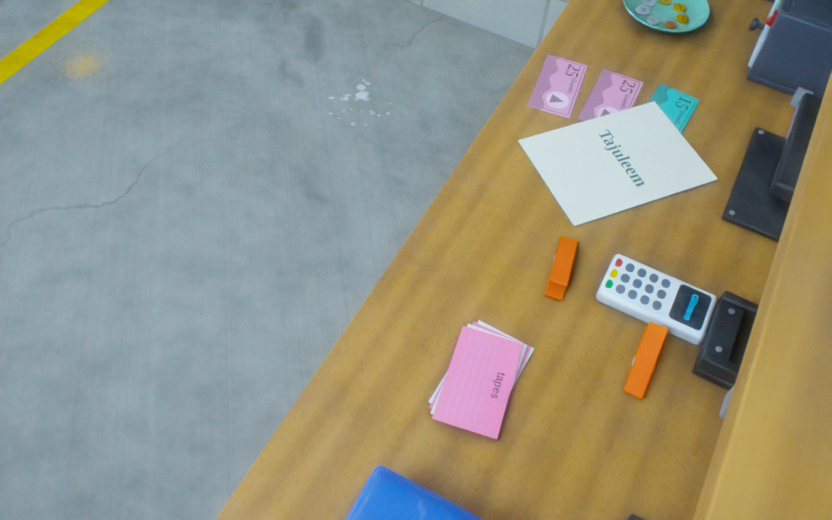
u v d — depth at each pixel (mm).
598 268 1026
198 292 2012
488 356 928
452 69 2576
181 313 1973
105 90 2420
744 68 1283
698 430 899
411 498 750
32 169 2218
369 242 2140
